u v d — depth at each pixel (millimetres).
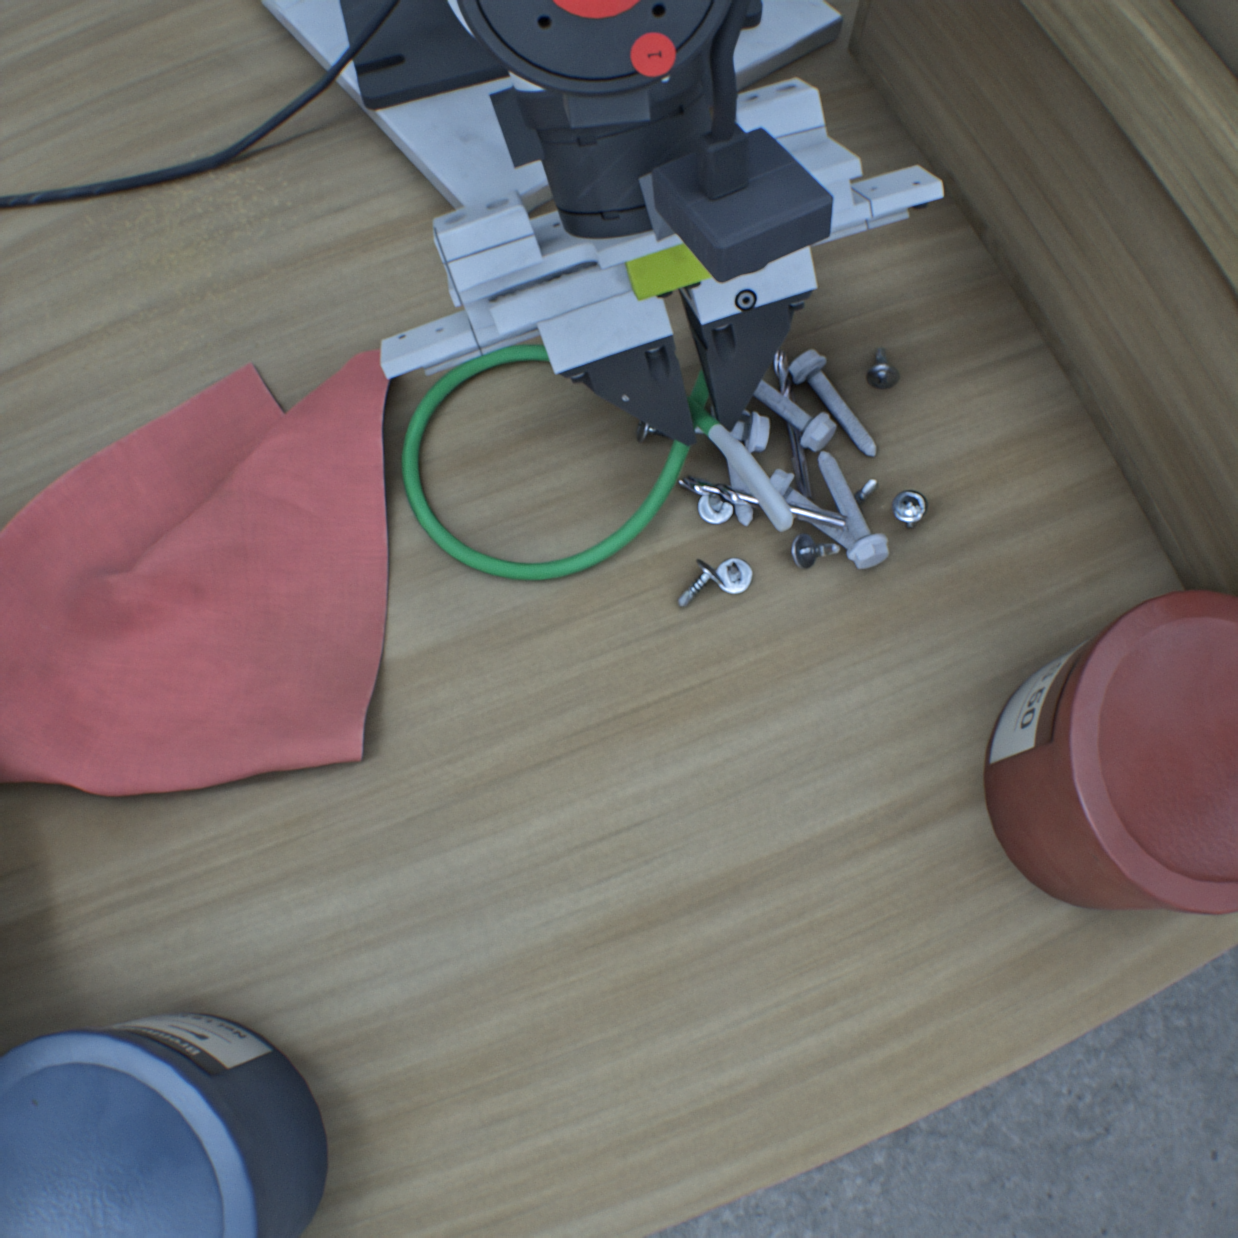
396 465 434
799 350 451
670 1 202
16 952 372
